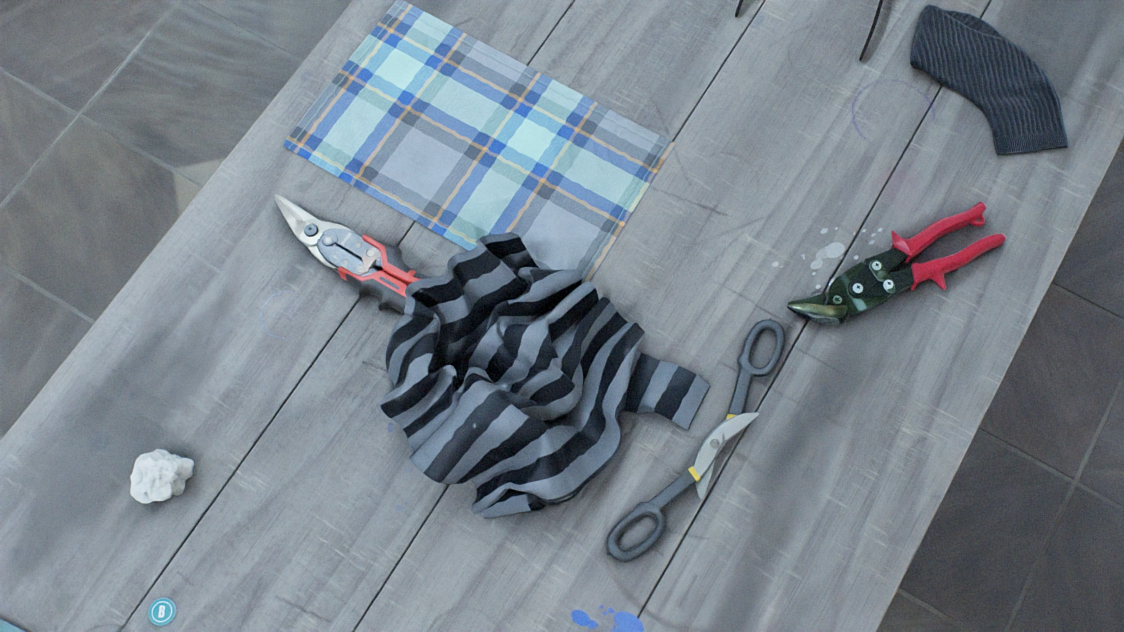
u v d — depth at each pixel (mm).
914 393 1276
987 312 1309
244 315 1312
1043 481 2017
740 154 1381
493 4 1457
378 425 1266
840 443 1256
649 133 1390
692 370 1286
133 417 1270
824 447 1255
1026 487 2014
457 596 1201
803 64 1424
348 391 1280
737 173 1372
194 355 1296
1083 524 1990
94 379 1287
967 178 1368
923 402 1272
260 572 1211
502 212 1353
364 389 1281
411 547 1219
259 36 2347
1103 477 2019
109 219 2205
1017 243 1338
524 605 1198
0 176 2238
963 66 1412
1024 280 1322
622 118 1397
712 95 1409
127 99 2297
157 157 2251
